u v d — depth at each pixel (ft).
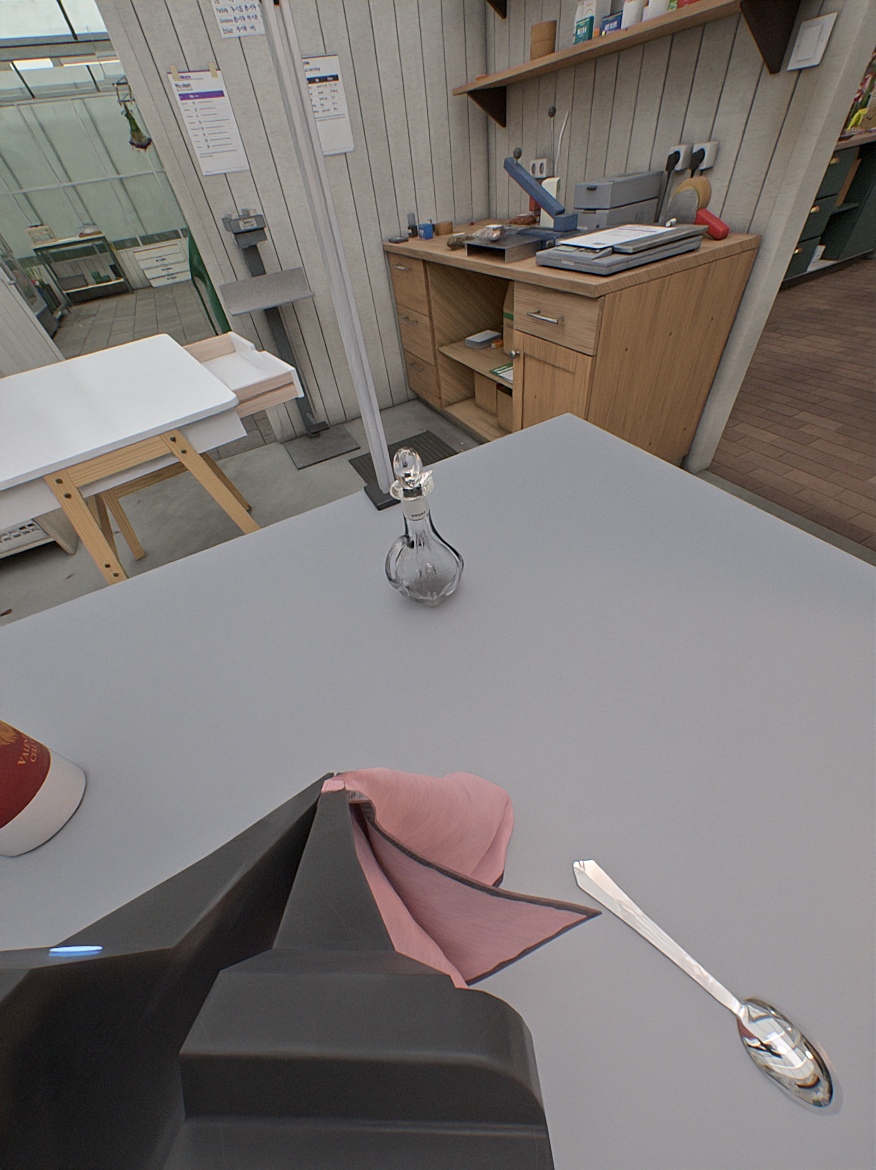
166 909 0.209
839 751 1.076
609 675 1.296
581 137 6.057
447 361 8.023
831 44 3.738
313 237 7.284
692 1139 0.703
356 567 1.780
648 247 4.168
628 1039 0.785
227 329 7.772
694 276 4.531
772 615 1.376
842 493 5.900
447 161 7.515
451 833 0.664
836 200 10.715
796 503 5.864
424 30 6.444
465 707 1.279
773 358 9.097
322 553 1.872
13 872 1.111
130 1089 0.166
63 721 1.419
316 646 1.511
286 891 0.278
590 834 1.014
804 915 0.873
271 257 7.189
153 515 7.661
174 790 1.210
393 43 6.373
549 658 1.363
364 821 0.517
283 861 0.274
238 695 1.407
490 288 7.579
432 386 8.465
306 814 0.304
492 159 7.698
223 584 1.806
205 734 1.321
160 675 1.505
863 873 0.908
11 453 3.325
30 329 8.813
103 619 1.743
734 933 0.866
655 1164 0.691
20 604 6.343
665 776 1.082
